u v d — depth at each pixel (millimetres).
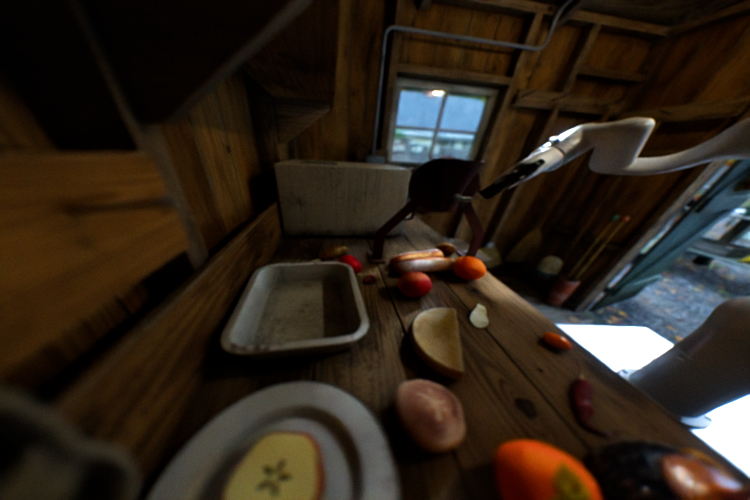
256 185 704
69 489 89
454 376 284
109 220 157
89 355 217
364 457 203
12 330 109
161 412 204
